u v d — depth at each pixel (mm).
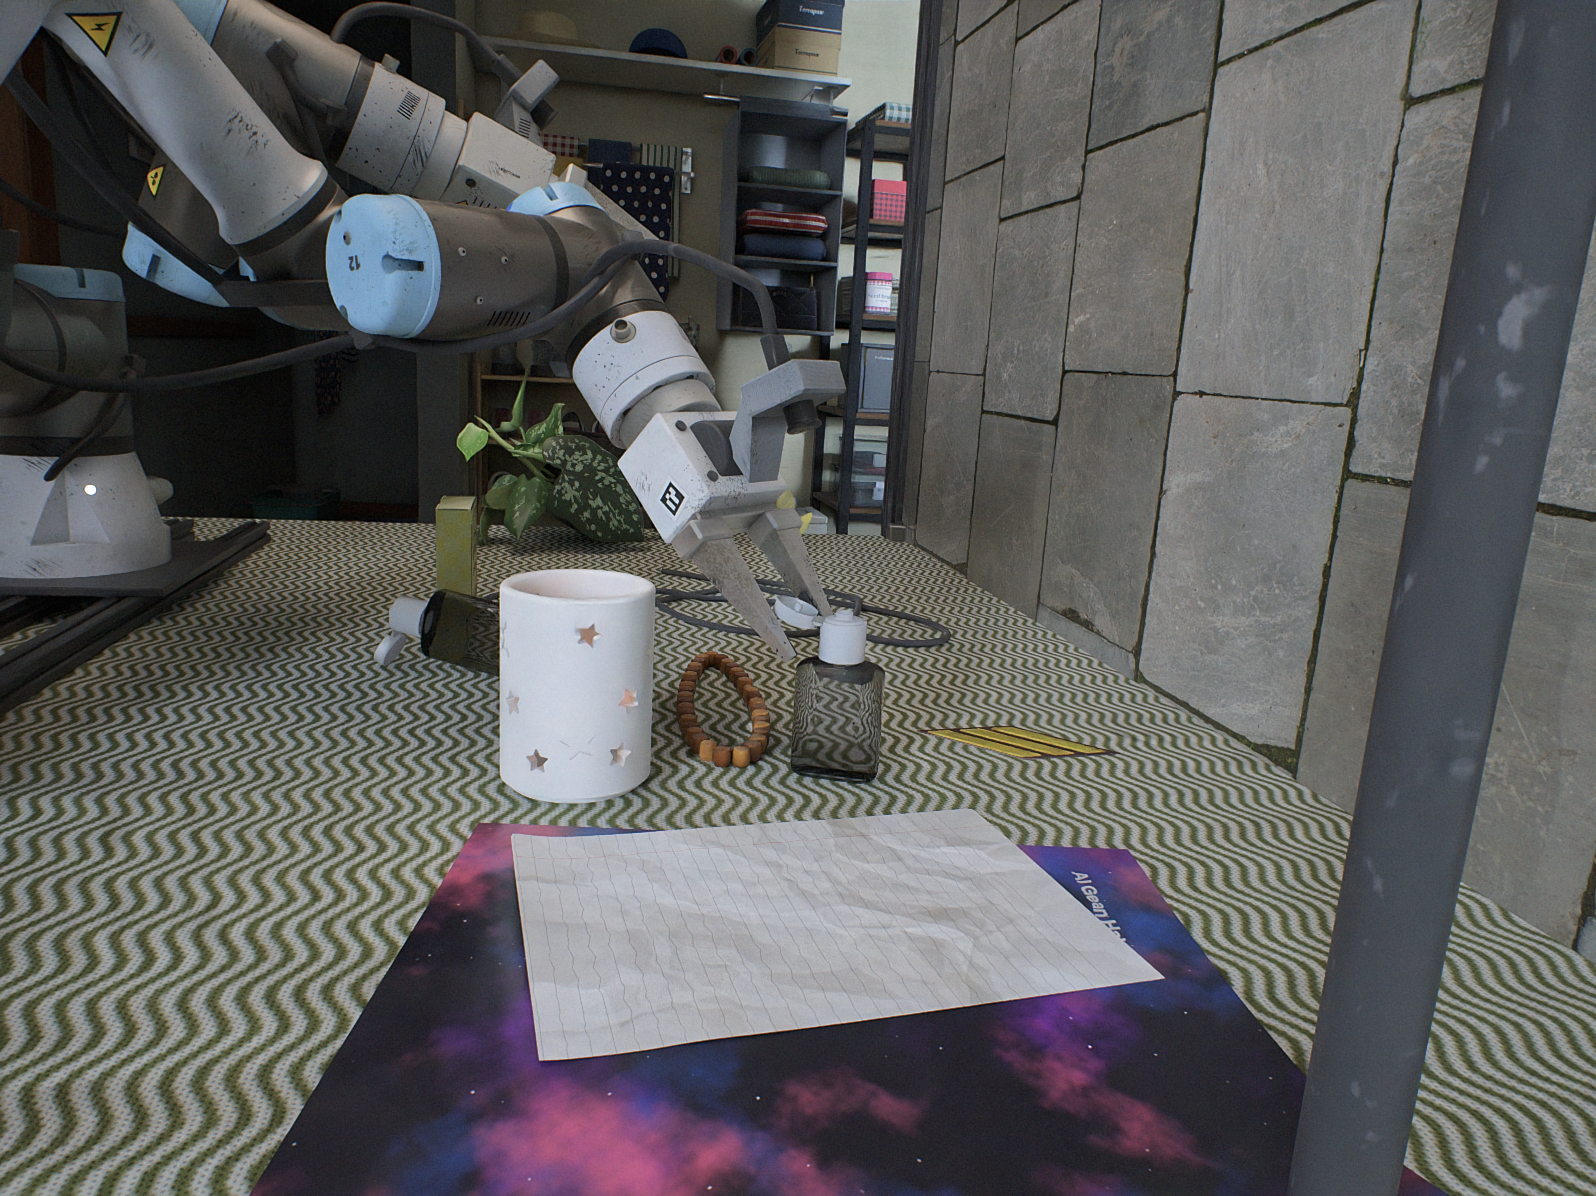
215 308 4154
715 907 410
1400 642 184
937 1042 337
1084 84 836
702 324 3490
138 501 789
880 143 3298
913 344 1244
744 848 460
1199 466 674
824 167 3264
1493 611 176
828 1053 329
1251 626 620
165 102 506
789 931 396
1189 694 681
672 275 3343
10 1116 284
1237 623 633
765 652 767
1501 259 167
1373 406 527
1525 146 163
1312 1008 369
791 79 3075
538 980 353
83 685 616
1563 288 166
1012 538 961
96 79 3072
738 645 781
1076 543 838
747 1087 312
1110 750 607
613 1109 299
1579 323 419
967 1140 295
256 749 539
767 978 365
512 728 495
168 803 473
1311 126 575
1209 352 665
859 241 3101
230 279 602
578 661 479
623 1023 337
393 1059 315
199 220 599
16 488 741
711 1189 273
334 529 1136
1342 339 549
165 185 594
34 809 460
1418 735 183
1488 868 457
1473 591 176
